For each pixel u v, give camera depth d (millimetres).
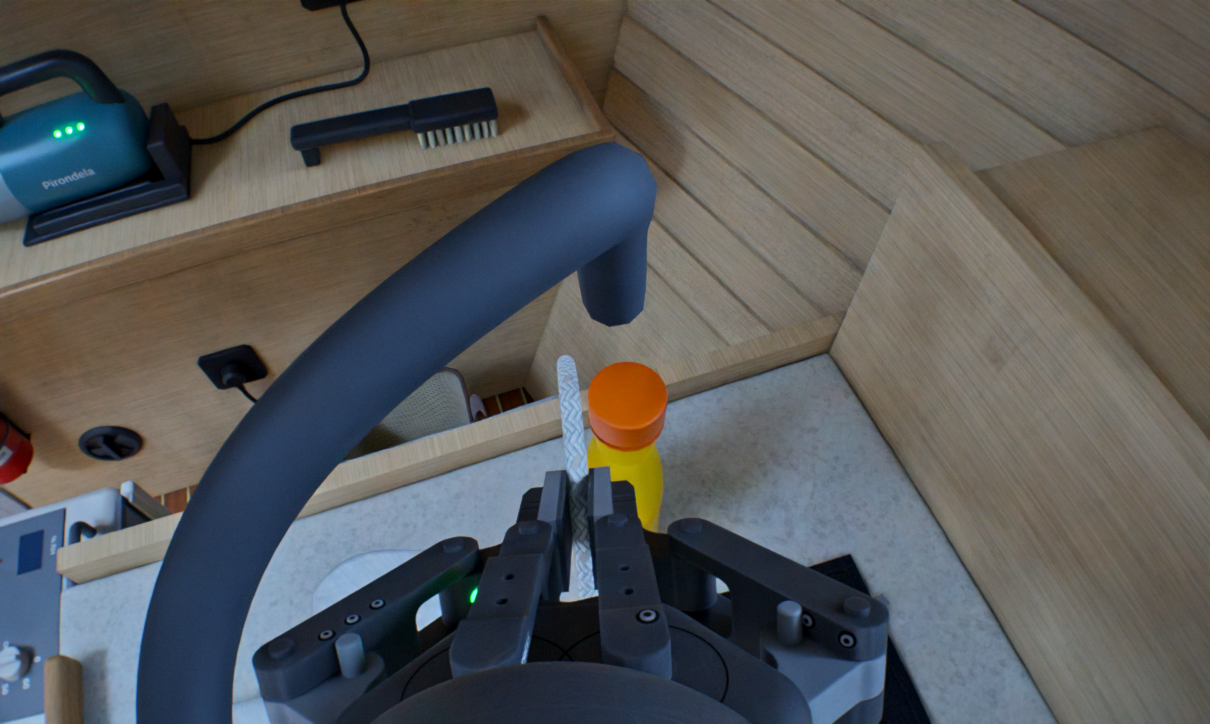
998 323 329
